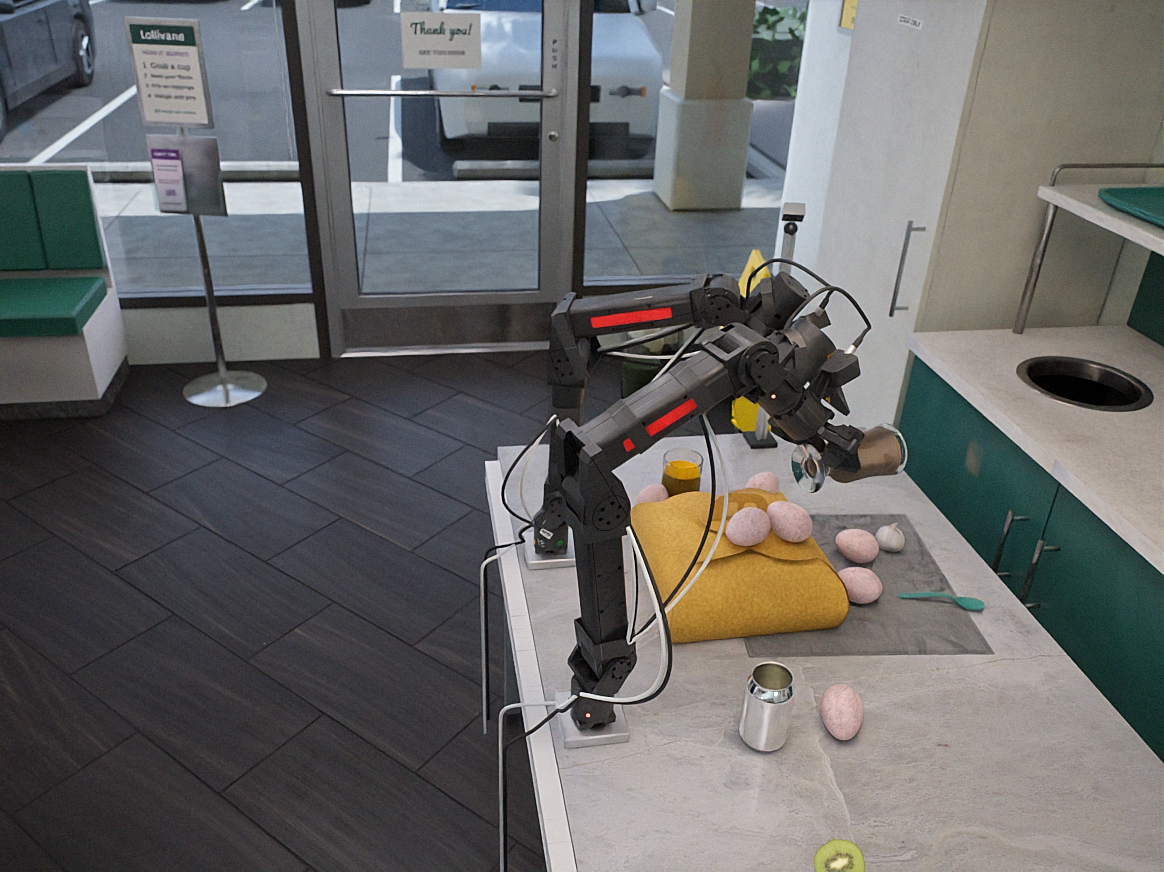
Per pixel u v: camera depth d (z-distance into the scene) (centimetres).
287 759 221.5
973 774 128.7
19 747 222.0
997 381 189.1
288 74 355.7
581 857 115.5
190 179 340.4
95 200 360.3
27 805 208.3
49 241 358.8
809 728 134.9
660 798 123.5
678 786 125.3
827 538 175.8
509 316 422.0
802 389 120.8
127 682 241.2
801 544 153.2
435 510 313.4
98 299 358.5
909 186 220.5
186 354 402.6
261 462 335.9
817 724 135.7
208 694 238.5
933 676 145.0
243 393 378.2
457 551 294.2
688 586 127.5
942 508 204.1
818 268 273.0
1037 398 183.0
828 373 122.4
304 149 369.7
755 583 147.9
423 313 414.7
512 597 158.5
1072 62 196.6
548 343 431.7
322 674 246.0
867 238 242.4
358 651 253.9
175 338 398.4
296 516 307.7
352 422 363.5
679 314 141.0
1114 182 211.7
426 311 414.5
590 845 117.0
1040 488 171.0
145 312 391.0
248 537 296.8
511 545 167.0
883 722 136.4
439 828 206.5
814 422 122.5
